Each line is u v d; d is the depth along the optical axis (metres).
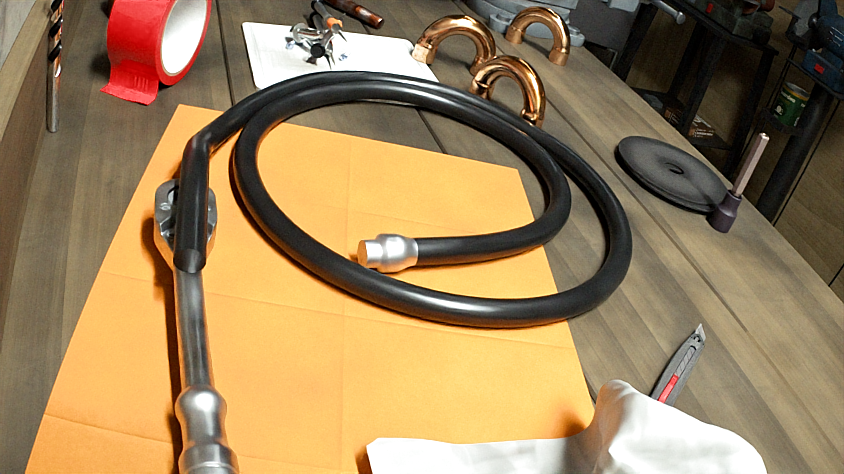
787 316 0.543
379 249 0.436
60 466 0.271
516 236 0.493
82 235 0.397
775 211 2.372
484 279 0.473
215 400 0.300
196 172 0.391
